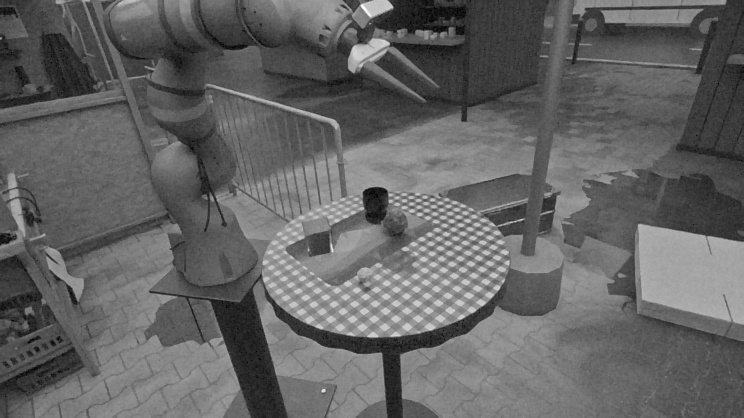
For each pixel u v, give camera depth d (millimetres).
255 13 623
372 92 7710
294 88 8528
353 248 1134
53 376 2079
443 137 5109
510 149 4597
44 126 2726
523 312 2263
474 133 5175
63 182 2900
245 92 8463
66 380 2069
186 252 1254
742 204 3212
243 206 3722
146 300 2598
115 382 2039
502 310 2325
